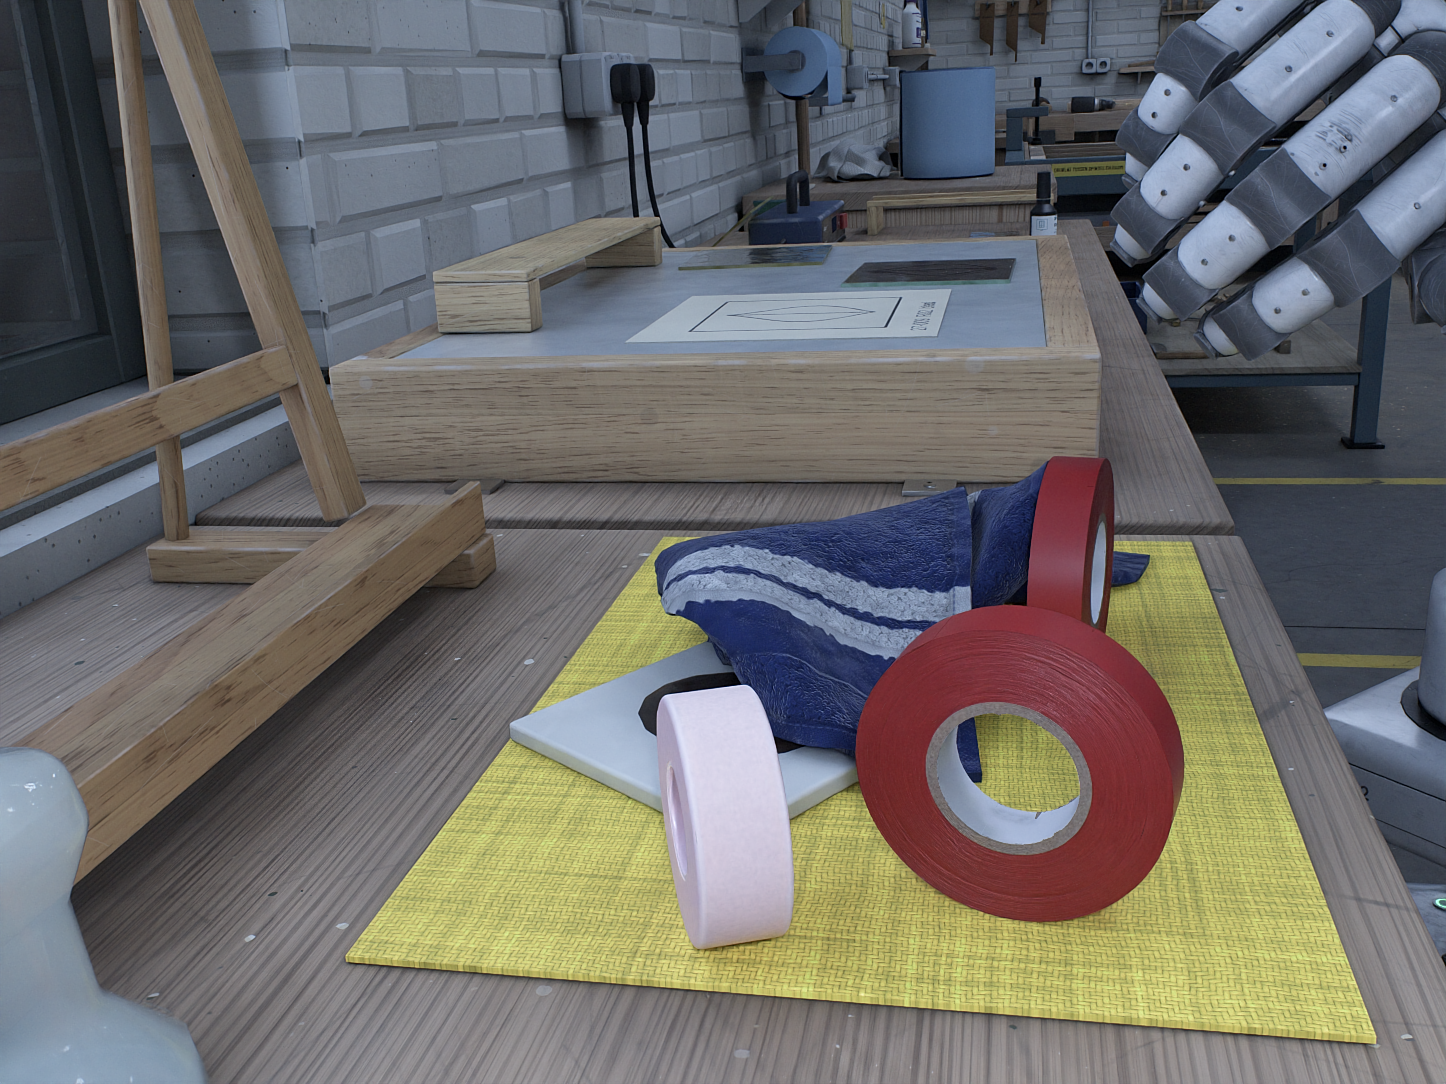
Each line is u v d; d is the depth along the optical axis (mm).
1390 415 4346
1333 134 435
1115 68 7270
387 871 433
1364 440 4006
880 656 504
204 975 386
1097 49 7259
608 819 451
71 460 508
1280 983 352
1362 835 421
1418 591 2922
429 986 375
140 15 996
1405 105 438
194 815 475
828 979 364
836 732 460
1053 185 2431
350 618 559
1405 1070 323
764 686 477
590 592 667
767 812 348
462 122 1299
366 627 573
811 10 3460
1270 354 4163
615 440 844
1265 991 349
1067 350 786
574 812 457
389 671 587
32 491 487
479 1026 358
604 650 589
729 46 2477
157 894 428
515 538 757
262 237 659
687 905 375
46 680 599
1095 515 500
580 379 836
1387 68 443
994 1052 337
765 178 2848
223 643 532
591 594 664
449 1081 338
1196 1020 340
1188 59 459
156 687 494
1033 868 377
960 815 384
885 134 5398
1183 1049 334
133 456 837
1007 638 359
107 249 1030
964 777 396
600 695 525
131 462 826
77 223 1016
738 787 349
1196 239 456
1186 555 662
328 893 423
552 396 843
